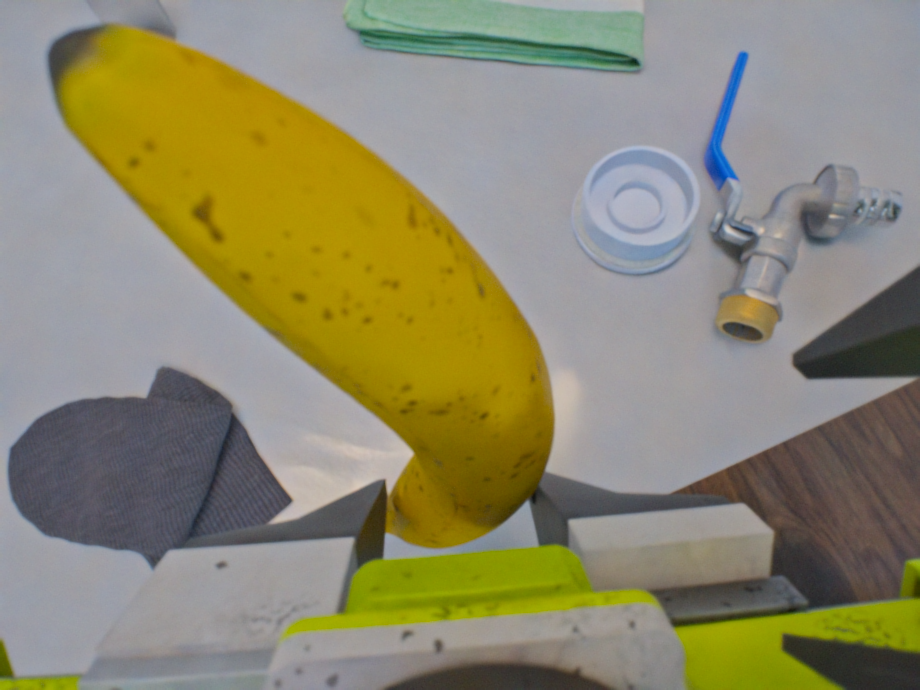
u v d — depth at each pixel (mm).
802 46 338
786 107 324
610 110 324
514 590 78
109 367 282
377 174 69
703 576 108
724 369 279
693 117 323
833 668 70
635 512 121
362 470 266
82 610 249
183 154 55
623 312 288
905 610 98
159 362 283
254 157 58
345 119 324
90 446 262
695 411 273
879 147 316
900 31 341
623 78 331
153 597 98
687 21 344
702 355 281
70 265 299
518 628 72
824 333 92
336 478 265
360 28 319
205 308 291
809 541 255
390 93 329
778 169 312
